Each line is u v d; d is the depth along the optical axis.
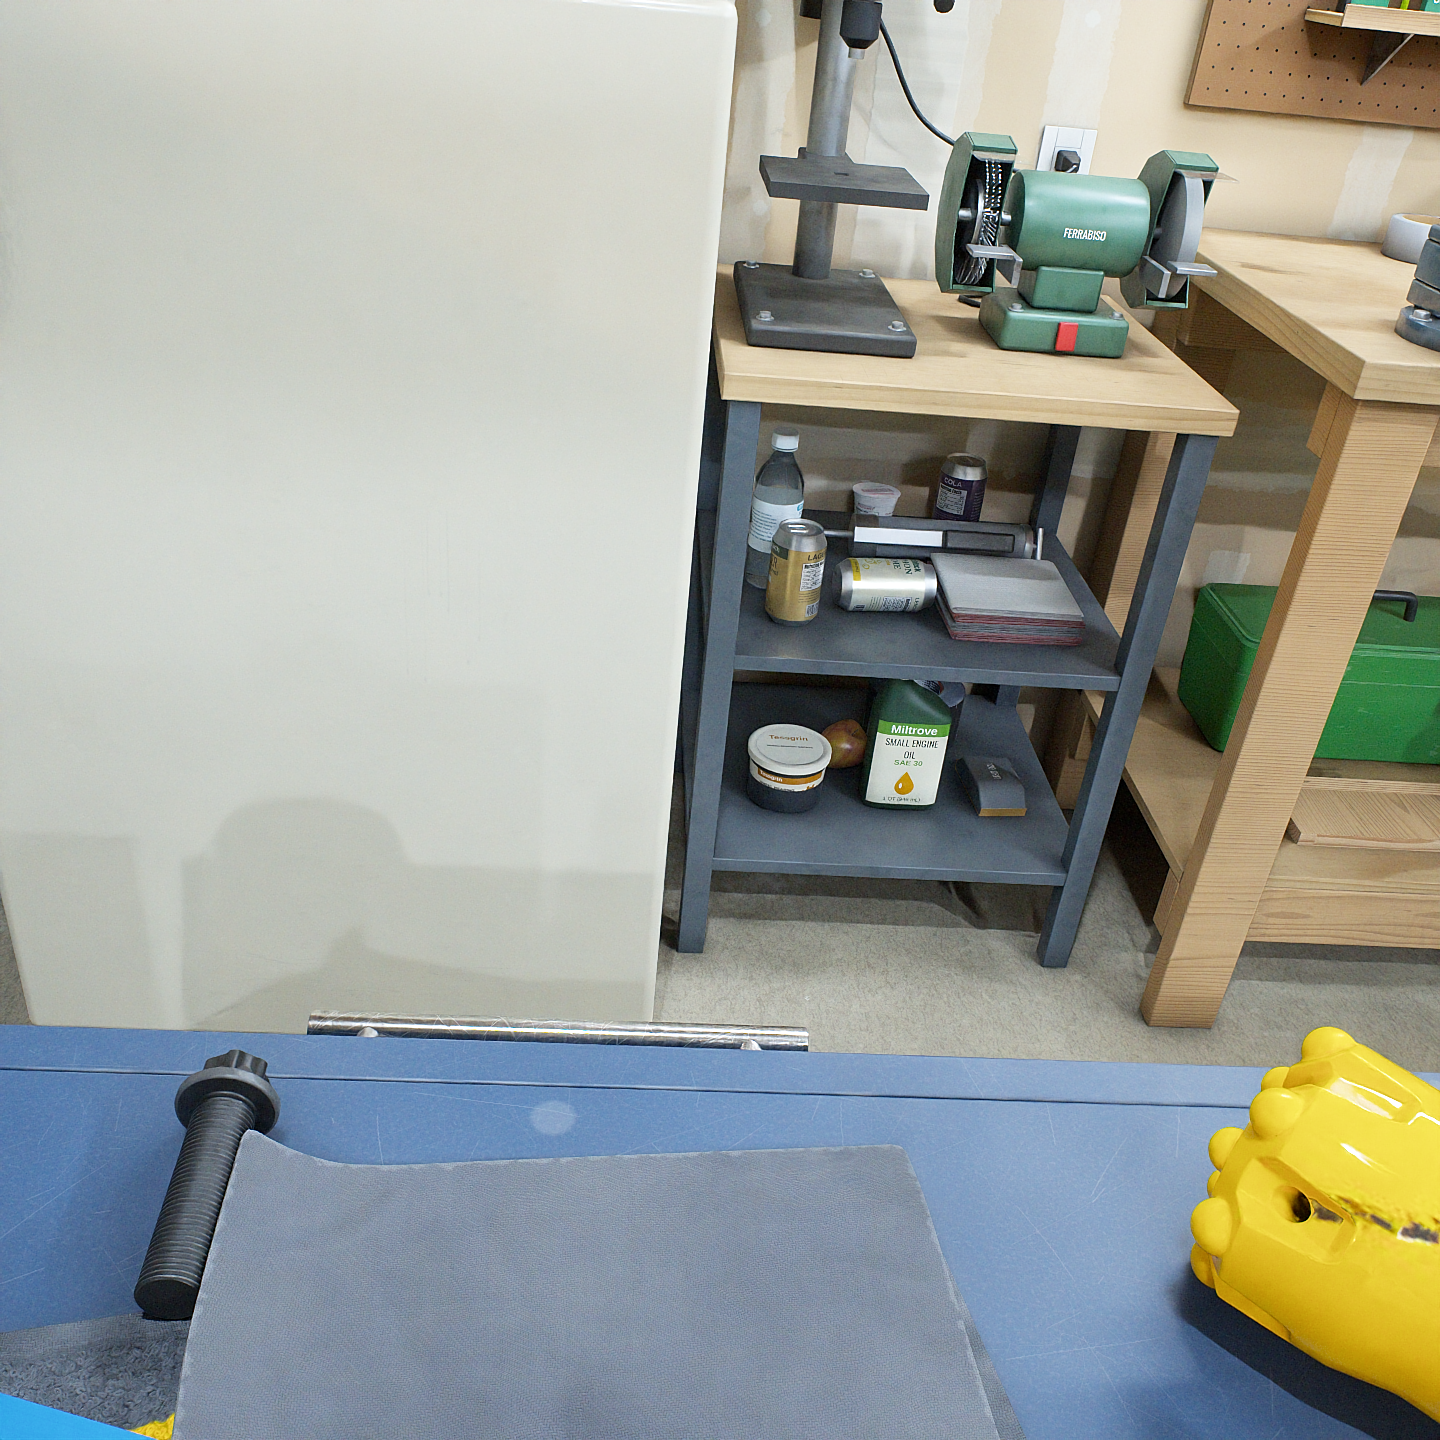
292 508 1.216
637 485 1.219
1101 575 2.048
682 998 1.757
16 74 1.027
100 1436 0.263
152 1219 0.343
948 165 1.598
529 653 1.303
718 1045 0.460
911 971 1.842
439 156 1.070
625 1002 1.540
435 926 1.470
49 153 1.056
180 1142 0.364
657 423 1.190
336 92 1.043
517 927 1.476
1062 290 1.573
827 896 1.966
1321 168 1.813
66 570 1.237
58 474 1.190
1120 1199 0.376
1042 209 1.516
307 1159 0.355
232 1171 0.336
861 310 1.585
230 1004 1.515
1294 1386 0.331
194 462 1.190
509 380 1.165
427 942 1.481
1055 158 1.785
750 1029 0.464
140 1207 0.345
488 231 1.101
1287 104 1.749
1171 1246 0.364
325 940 1.474
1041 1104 0.404
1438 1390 0.298
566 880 1.446
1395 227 1.755
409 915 1.461
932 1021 1.762
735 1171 0.369
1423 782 1.950
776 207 1.808
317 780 1.367
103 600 1.254
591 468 1.209
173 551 1.232
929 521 1.861
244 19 1.015
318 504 1.215
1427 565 2.129
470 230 1.100
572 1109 0.386
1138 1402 0.324
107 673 1.294
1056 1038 1.756
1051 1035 1.760
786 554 1.624
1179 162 1.514
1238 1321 0.346
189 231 1.091
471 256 1.110
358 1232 0.340
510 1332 0.319
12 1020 1.621
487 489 1.215
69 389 1.152
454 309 1.132
